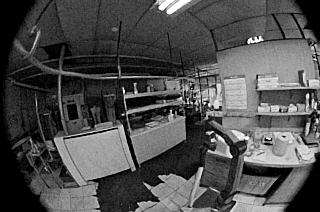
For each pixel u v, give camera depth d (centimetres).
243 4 47.4
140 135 178.9
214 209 42.5
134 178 137.2
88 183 91.1
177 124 248.7
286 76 47.8
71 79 259.9
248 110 105.8
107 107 321.5
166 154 223.1
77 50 116.8
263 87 71.9
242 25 93.0
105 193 83.4
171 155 216.3
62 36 60.4
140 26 115.6
